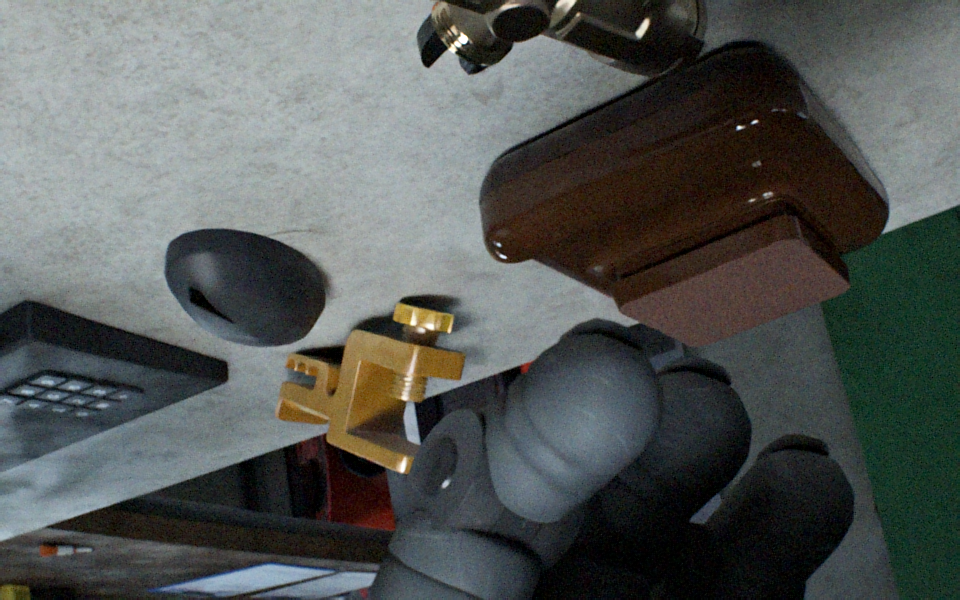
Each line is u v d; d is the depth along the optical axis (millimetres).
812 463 150
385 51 378
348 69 384
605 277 484
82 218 445
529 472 130
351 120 416
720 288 468
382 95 404
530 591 137
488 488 133
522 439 130
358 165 449
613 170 409
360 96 402
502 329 658
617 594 149
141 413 646
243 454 815
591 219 423
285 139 420
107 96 369
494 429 134
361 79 392
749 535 151
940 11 405
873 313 2826
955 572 2533
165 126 395
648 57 310
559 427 127
